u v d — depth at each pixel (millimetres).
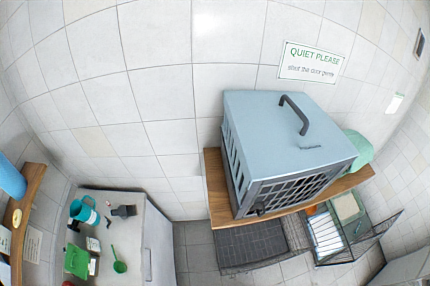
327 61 436
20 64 166
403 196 830
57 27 188
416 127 753
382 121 820
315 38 379
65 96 345
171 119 516
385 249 799
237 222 411
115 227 576
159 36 325
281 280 928
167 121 519
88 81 346
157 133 548
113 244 500
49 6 124
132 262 457
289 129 327
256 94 441
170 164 691
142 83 405
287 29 357
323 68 455
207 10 302
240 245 1245
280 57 419
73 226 444
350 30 351
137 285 368
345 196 1565
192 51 373
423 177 598
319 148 285
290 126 335
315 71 462
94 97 389
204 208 1190
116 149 568
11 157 192
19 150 253
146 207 786
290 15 327
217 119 551
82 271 255
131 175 716
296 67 445
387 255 714
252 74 449
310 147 286
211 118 543
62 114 384
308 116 374
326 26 348
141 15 273
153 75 396
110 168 652
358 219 1314
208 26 332
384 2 231
